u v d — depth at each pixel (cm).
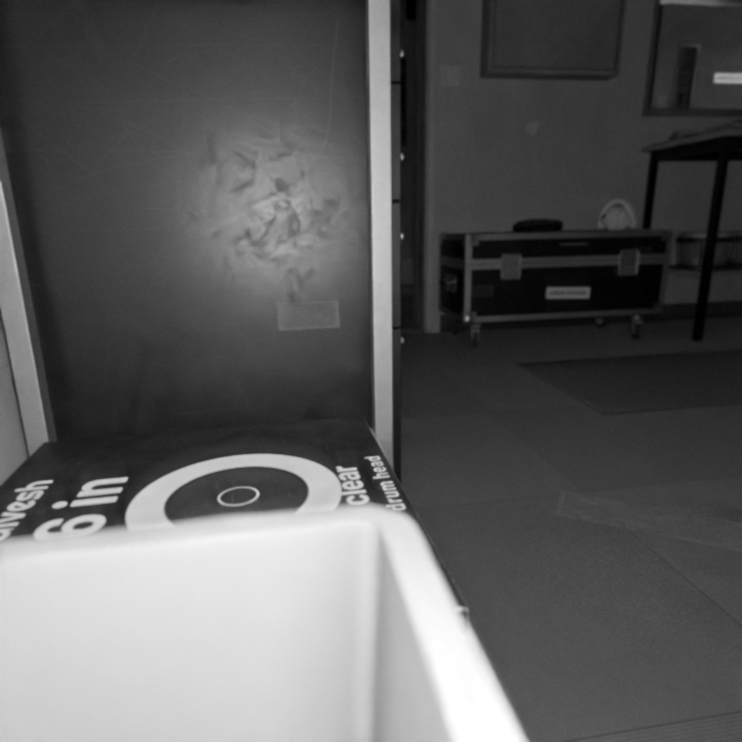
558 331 272.3
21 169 77.2
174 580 23.2
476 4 241.2
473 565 87.5
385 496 58.0
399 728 20.3
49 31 73.8
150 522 53.8
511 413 156.6
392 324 92.1
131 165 79.3
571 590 81.3
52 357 84.0
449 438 139.1
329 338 90.7
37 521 54.4
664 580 83.3
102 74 76.0
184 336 86.6
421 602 18.8
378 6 73.5
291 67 79.7
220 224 83.4
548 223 246.3
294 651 24.8
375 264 82.0
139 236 81.9
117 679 23.6
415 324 285.5
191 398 89.3
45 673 23.0
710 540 93.5
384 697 22.9
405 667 19.3
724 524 98.4
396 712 20.7
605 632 73.0
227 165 81.5
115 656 23.4
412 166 454.0
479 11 242.1
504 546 92.5
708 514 101.7
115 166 79.0
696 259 252.2
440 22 240.5
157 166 80.0
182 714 24.4
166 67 77.1
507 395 173.0
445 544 93.3
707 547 91.6
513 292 232.0
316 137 82.7
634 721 60.2
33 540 23.0
